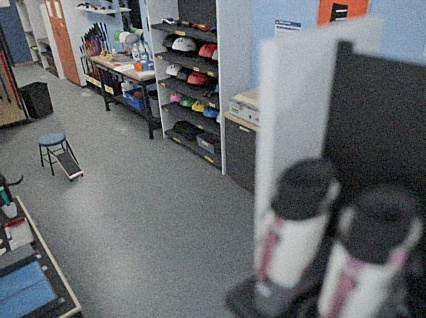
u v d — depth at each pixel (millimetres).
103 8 5456
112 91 5980
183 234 3183
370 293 575
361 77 717
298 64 684
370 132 746
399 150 709
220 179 3936
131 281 2745
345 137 799
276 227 677
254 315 779
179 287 2675
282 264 693
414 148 684
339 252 598
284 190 658
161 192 3769
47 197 3782
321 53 718
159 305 2544
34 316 2001
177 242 3097
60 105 6209
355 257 567
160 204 3586
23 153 4690
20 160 4526
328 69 756
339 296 589
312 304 796
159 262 2903
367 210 628
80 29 6526
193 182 3908
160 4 4085
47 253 2467
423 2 2221
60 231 3294
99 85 6371
